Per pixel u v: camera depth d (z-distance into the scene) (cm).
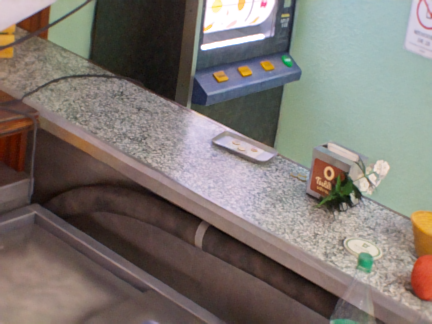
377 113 359.7
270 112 371.4
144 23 329.0
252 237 216.2
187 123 265.8
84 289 229.7
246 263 222.8
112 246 258.0
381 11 352.7
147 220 240.4
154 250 248.8
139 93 279.8
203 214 224.0
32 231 250.0
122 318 218.1
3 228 246.1
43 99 259.5
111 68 341.4
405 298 199.7
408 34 347.2
